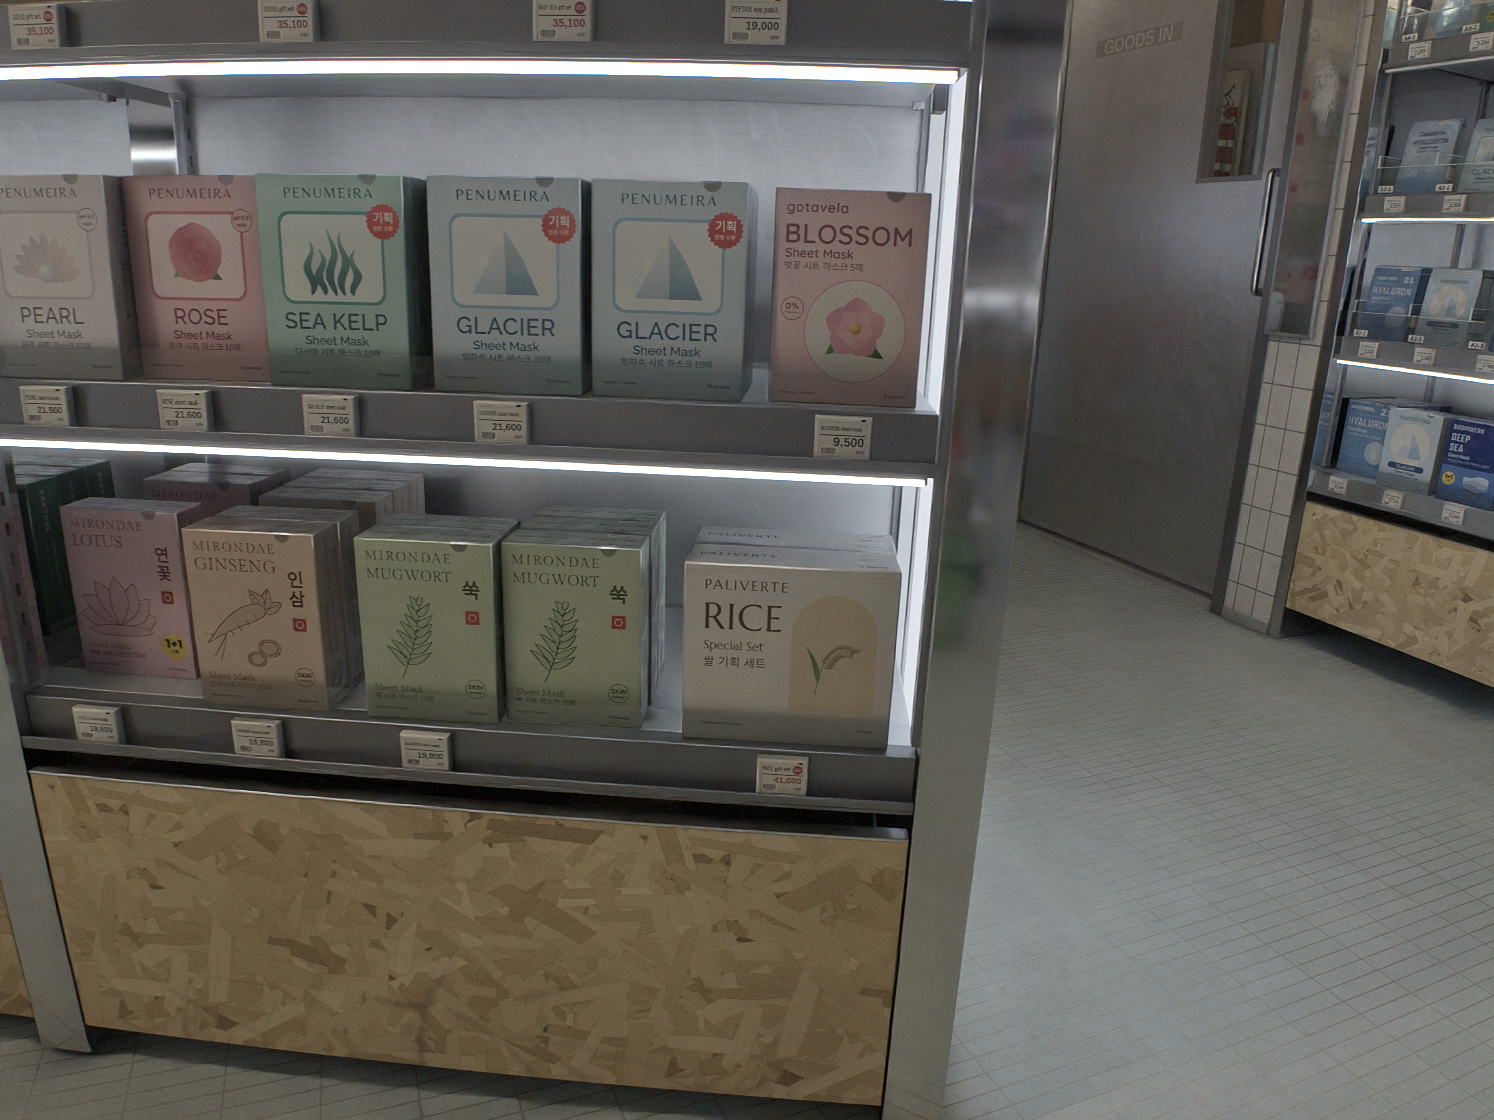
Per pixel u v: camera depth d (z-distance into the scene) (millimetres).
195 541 905
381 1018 1013
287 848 961
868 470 817
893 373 839
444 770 927
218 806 953
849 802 903
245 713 939
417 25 756
